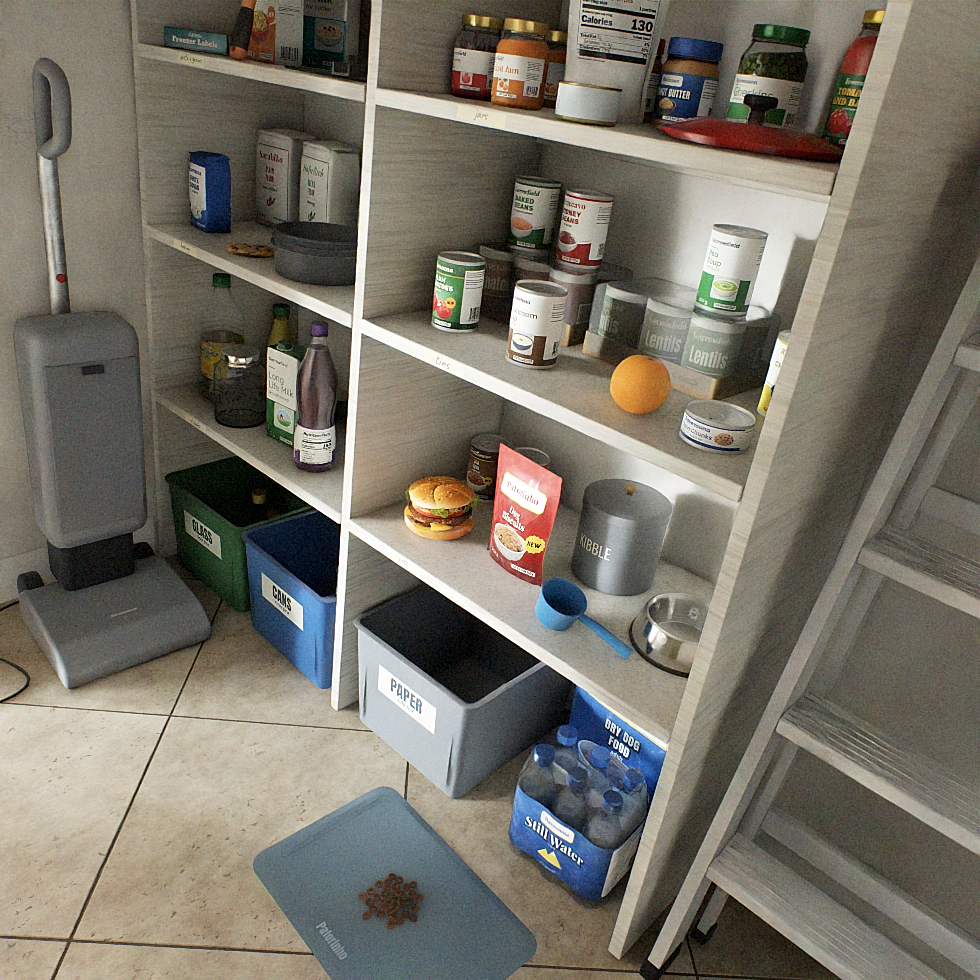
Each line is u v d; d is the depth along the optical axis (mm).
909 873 1319
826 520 1148
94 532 1697
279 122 1831
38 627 1672
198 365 1920
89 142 1608
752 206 1230
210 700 1647
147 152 1652
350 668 1640
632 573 1340
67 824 1357
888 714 1278
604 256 1424
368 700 1599
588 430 1054
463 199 1370
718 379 1147
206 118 1711
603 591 1358
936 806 968
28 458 1640
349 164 1651
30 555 1843
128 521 1739
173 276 1792
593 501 1327
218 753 1530
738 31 1182
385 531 1447
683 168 1267
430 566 1366
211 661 1748
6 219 1556
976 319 925
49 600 1726
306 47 1563
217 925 1237
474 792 1525
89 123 1595
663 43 1202
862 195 793
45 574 1877
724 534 1397
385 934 1255
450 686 1765
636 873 1196
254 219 1879
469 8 1230
